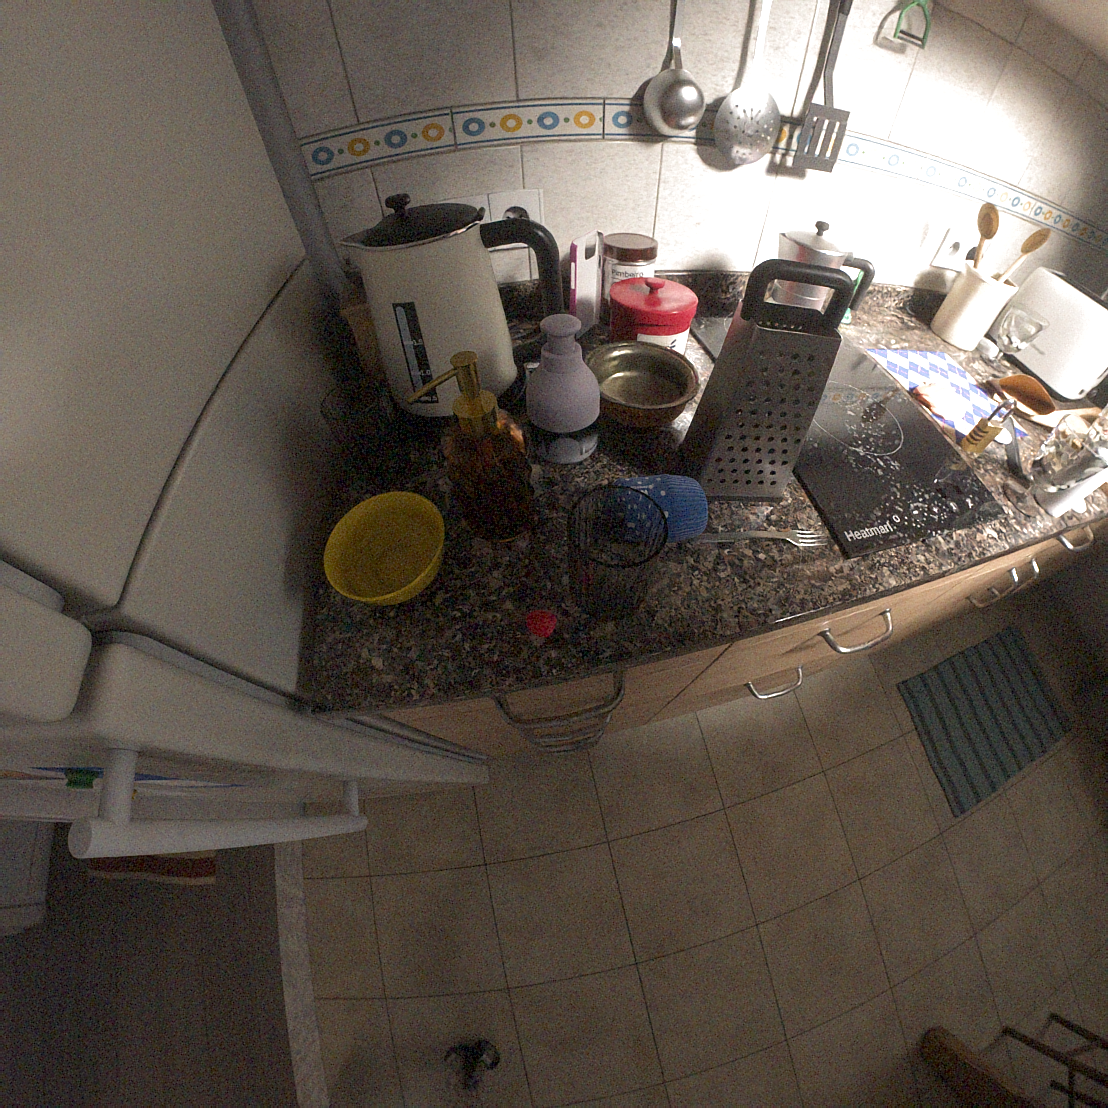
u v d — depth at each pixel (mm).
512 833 971
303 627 341
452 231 287
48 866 765
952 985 646
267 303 325
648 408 377
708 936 812
